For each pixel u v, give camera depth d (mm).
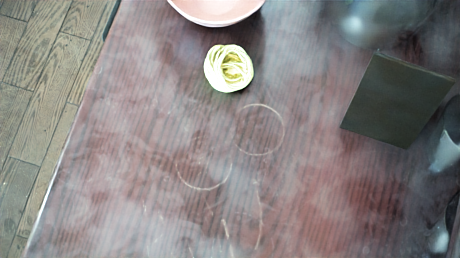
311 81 887
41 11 1857
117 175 843
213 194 841
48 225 822
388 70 725
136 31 897
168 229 826
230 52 882
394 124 820
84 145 851
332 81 888
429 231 837
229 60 882
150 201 835
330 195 846
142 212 831
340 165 857
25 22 1846
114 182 840
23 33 1837
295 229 832
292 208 839
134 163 848
